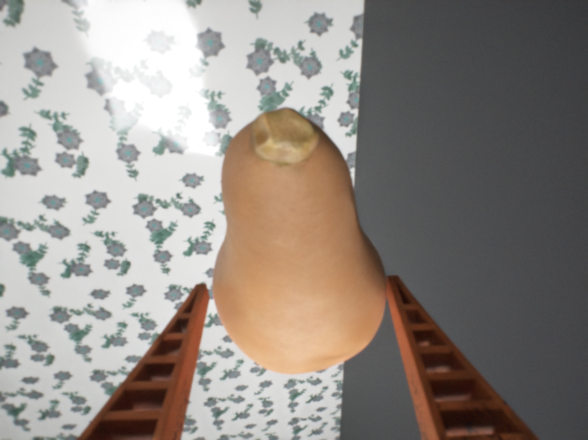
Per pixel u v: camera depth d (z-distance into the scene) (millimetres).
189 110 412
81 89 379
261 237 96
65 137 403
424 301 367
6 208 435
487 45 228
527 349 239
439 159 299
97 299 539
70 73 369
